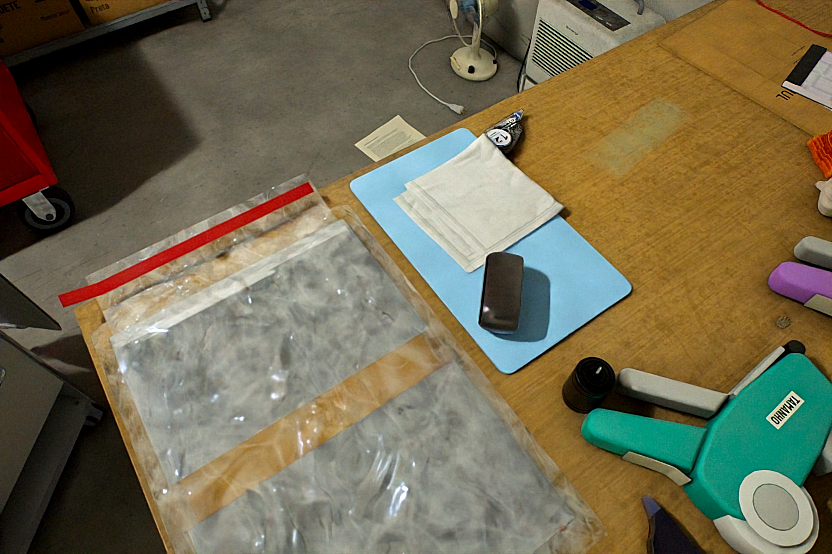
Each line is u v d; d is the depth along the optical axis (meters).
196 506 0.439
